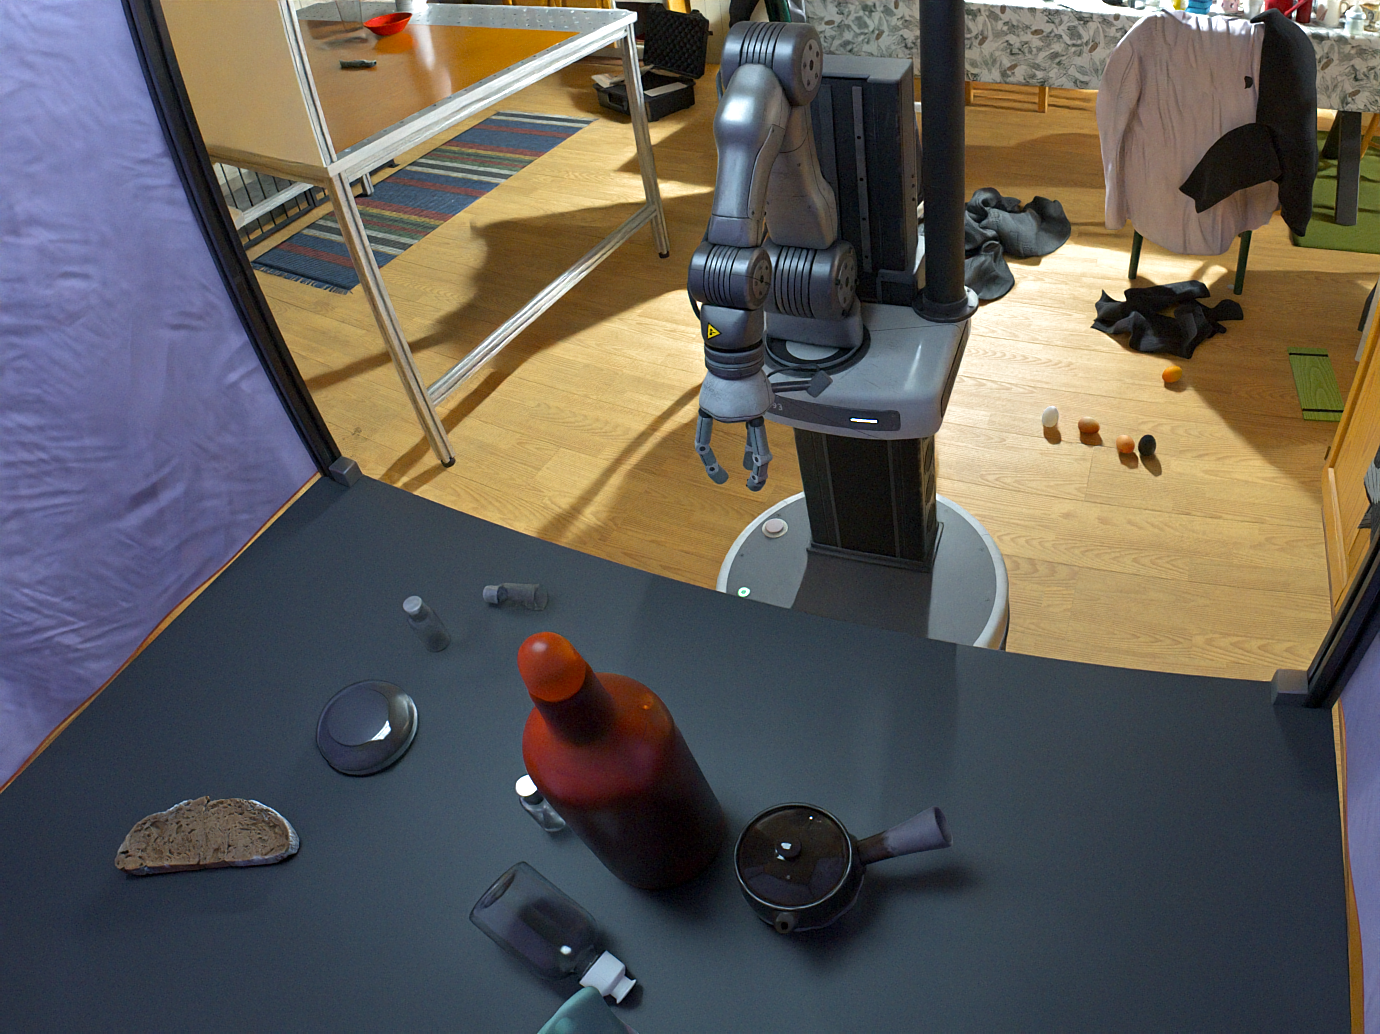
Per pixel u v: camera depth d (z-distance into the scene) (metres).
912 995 0.445
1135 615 1.526
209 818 0.470
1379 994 0.393
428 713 0.630
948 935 0.490
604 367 2.243
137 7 0.622
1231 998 0.429
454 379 1.853
